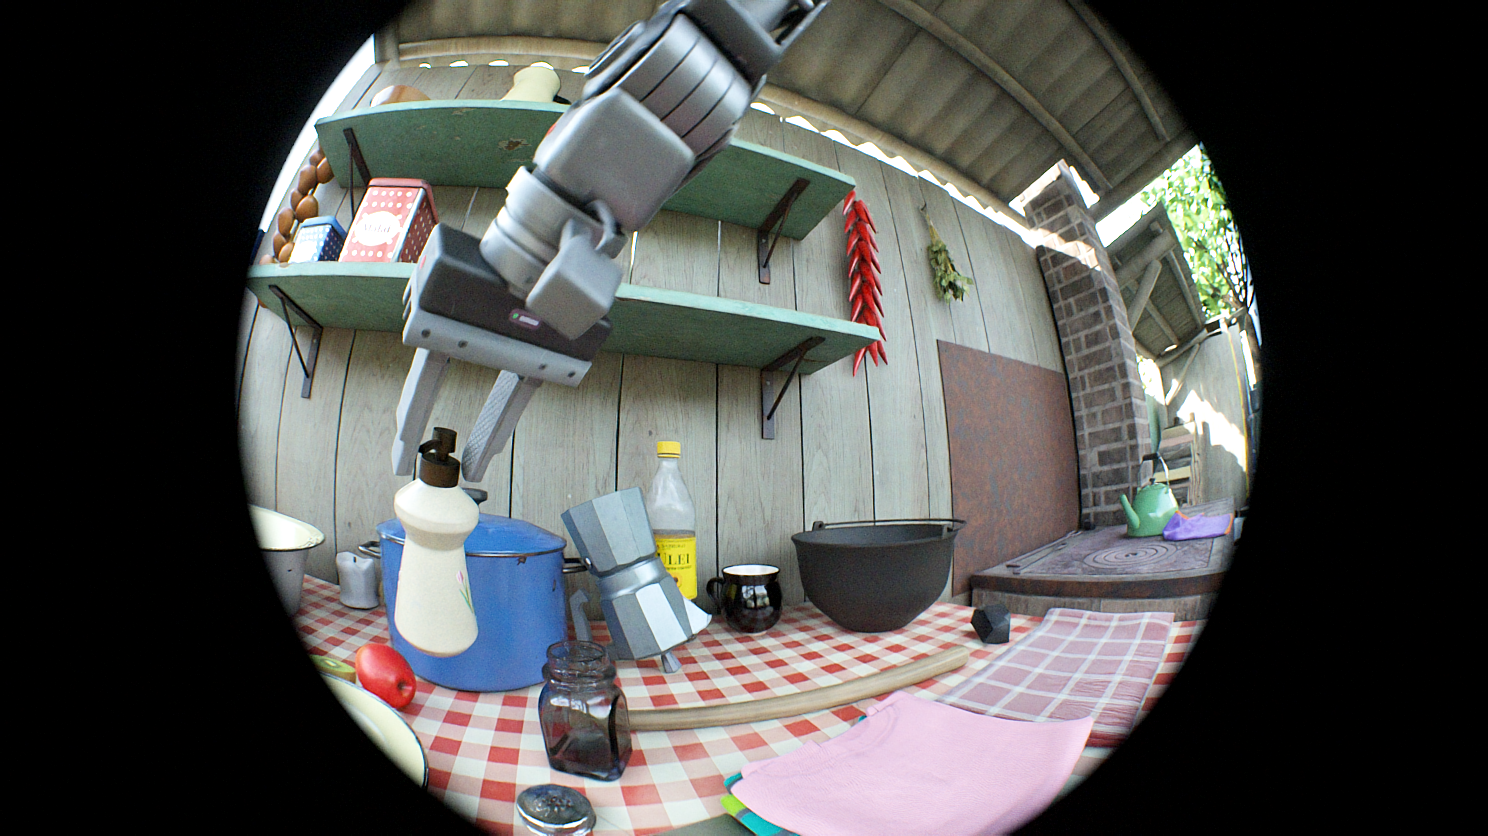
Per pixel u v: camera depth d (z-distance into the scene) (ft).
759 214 2.672
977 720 0.687
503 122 1.642
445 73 2.091
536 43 2.545
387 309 1.462
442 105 1.399
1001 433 3.479
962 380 3.378
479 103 1.490
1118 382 3.623
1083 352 4.128
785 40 0.541
